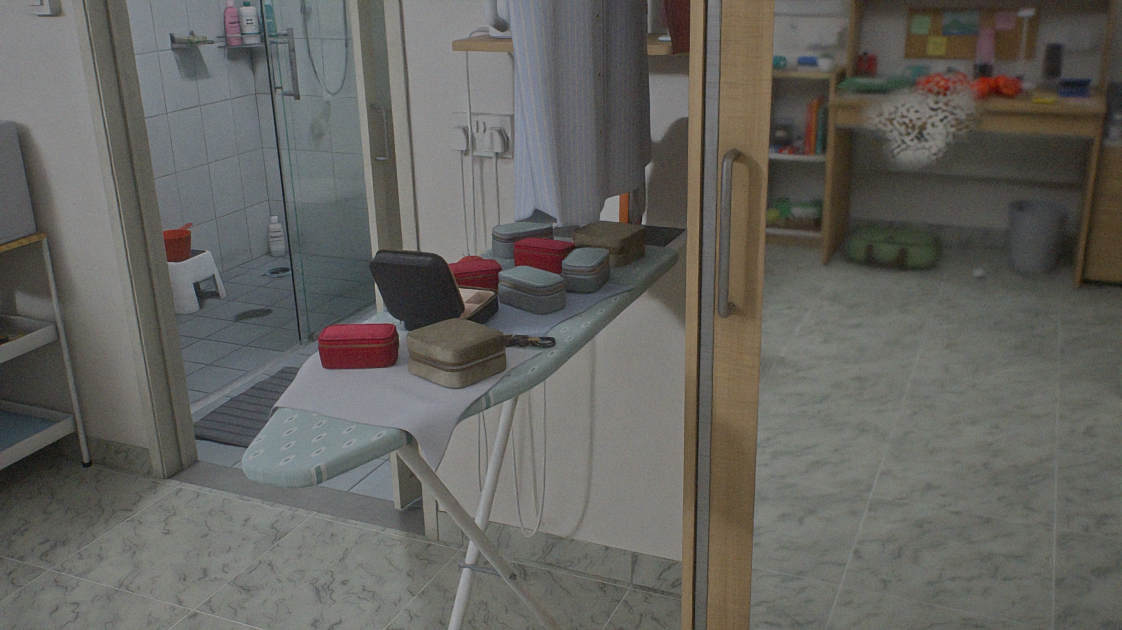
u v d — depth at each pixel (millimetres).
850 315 1473
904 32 1330
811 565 1623
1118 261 1315
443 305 1514
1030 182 1327
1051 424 1411
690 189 1500
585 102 1533
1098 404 1379
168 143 4503
